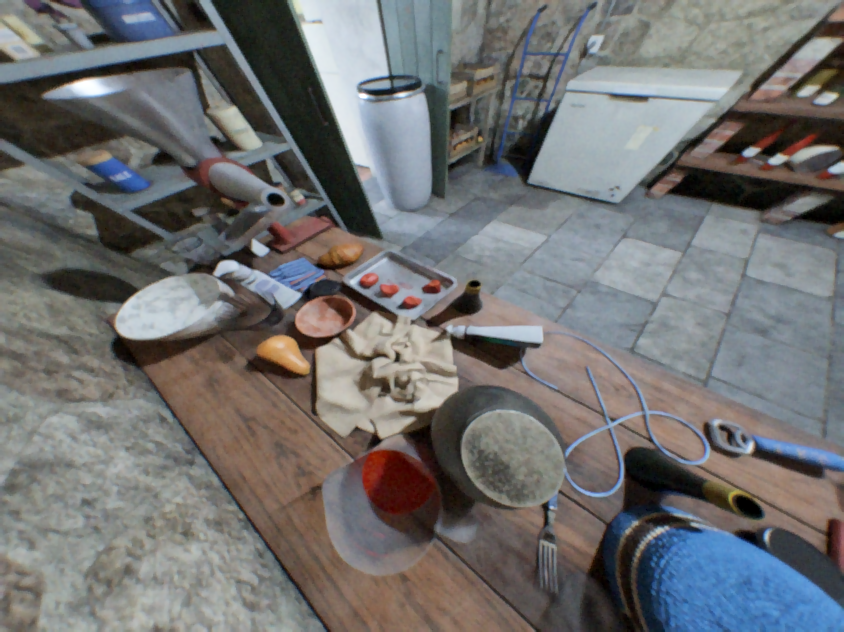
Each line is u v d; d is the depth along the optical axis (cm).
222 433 38.3
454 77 166.9
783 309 128.8
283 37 81.6
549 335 44.5
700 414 35.2
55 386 33.1
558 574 26.9
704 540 22.9
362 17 132.3
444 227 192.6
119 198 87.0
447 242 181.4
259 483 34.0
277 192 38.1
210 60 97.2
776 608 19.3
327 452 35.7
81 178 93.0
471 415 22.5
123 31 67.1
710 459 32.0
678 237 166.9
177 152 38.1
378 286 54.4
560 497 30.8
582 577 26.7
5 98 73.6
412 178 175.5
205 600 22.7
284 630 24.3
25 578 18.1
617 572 25.0
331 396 38.8
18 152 64.5
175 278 49.0
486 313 48.4
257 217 47.5
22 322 40.5
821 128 138.2
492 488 17.8
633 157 159.4
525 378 40.1
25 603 17.2
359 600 26.8
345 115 215.6
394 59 142.0
